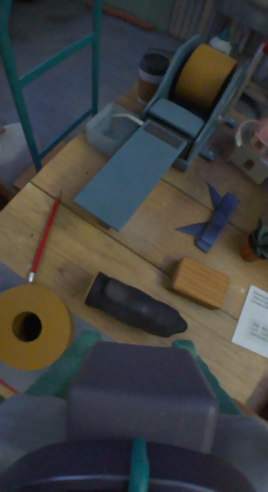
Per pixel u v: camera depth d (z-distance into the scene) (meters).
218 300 0.382
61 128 1.553
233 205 0.469
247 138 0.472
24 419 0.061
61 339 0.312
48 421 0.063
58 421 0.063
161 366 0.063
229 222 0.472
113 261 0.420
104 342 0.078
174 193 0.478
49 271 0.403
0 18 0.363
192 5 1.778
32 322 0.370
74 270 0.408
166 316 0.333
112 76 1.786
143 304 0.334
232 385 0.367
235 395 0.361
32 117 1.567
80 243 0.425
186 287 0.385
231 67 0.393
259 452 0.052
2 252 0.405
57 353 0.305
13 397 0.072
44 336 0.310
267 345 0.392
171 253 0.436
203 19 1.395
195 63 0.403
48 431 0.058
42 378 0.114
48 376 0.117
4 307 0.317
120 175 0.387
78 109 1.626
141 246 0.434
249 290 0.424
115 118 0.454
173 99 0.530
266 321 0.407
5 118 1.546
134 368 0.061
